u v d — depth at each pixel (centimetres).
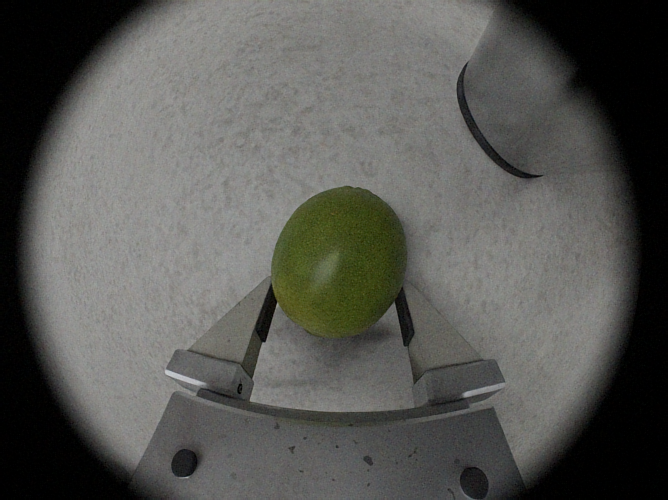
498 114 7.4
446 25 9.4
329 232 6.7
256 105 11.3
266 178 11.9
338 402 13.4
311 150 11.5
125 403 16.6
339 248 6.5
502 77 5.8
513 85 5.5
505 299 11.7
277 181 11.9
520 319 11.8
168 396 15.2
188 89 11.3
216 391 5.0
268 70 10.9
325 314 6.8
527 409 12.7
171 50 10.9
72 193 13.3
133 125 12.0
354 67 10.6
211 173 12.0
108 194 12.9
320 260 6.6
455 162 11.0
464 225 11.4
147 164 12.3
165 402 15.4
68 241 14.1
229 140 11.7
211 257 12.7
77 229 13.8
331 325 7.1
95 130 12.3
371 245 6.6
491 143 9.5
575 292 11.1
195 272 12.9
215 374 5.4
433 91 10.4
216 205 12.3
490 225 11.2
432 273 11.9
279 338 13.0
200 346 6.4
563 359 11.8
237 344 6.7
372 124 11.1
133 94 11.6
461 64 9.8
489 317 11.9
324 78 10.8
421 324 7.4
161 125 11.8
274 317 12.8
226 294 12.9
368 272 6.6
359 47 10.3
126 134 12.1
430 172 11.2
